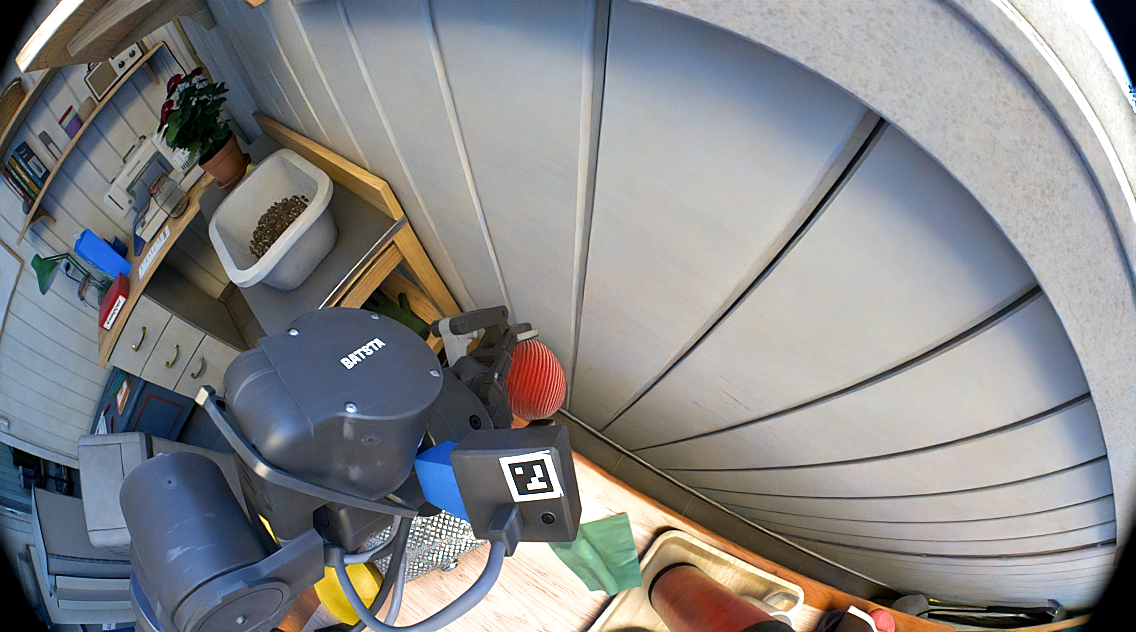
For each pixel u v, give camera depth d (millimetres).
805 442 298
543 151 210
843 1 50
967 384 110
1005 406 89
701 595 270
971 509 154
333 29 200
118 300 521
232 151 503
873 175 95
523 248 342
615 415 739
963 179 57
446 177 315
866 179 99
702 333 277
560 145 197
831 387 209
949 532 208
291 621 311
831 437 257
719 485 717
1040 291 50
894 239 106
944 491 177
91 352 567
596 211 230
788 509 553
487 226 361
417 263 566
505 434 128
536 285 400
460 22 150
